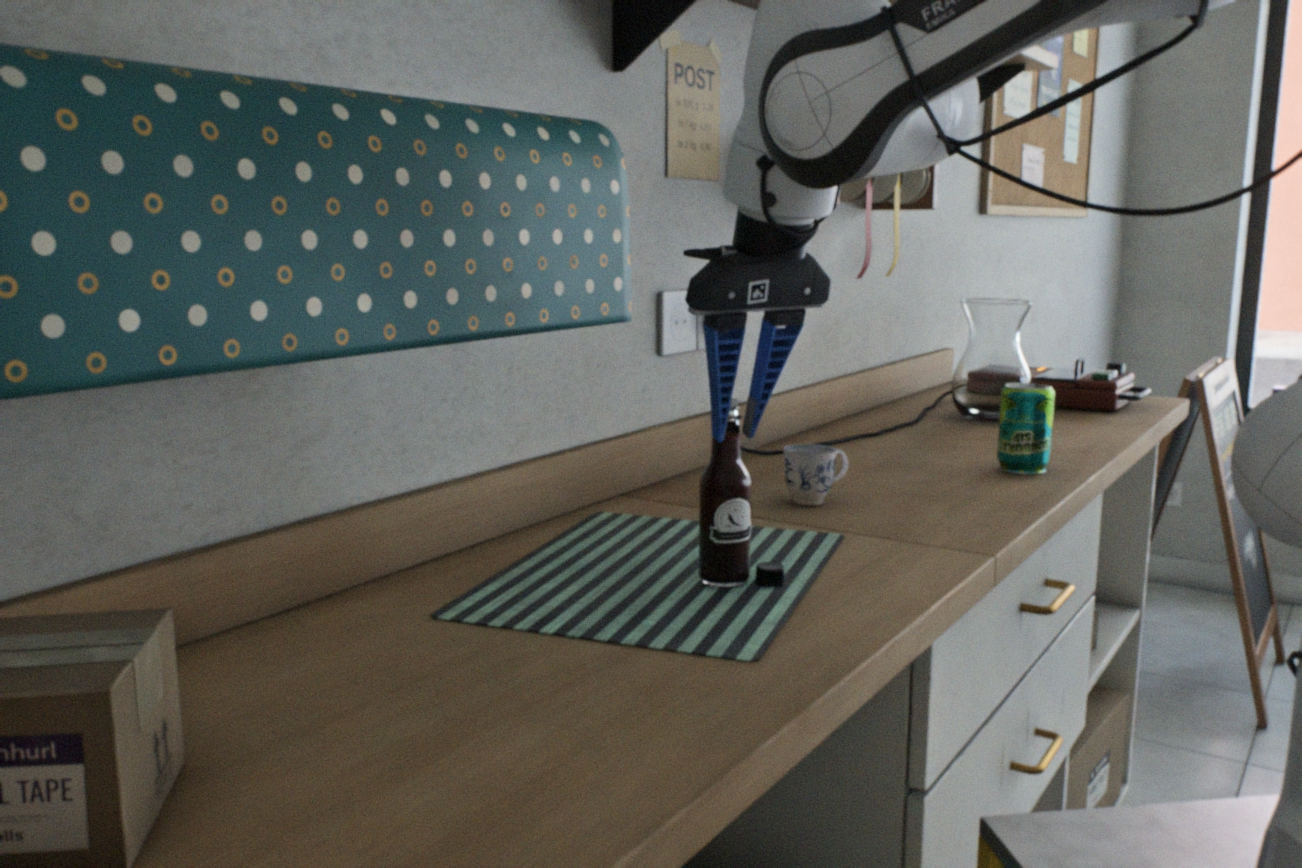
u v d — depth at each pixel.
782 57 0.721
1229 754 2.608
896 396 2.094
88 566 0.821
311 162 0.748
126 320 0.646
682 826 0.624
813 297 0.940
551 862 0.573
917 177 1.775
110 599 0.814
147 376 0.660
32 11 0.747
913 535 1.178
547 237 0.959
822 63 0.697
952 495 1.353
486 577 1.039
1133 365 3.805
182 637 0.868
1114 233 3.645
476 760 0.683
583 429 1.315
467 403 1.143
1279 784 2.467
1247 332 3.791
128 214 0.642
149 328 0.658
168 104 0.666
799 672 0.817
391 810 0.625
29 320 0.600
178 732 0.665
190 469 0.883
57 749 0.545
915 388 2.175
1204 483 3.738
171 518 0.873
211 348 0.694
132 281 0.647
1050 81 2.773
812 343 1.815
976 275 2.489
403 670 0.822
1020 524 1.221
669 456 1.440
